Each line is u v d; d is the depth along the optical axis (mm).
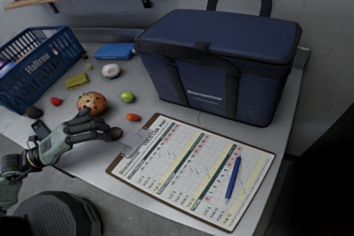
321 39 492
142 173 466
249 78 356
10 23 1013
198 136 503
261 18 386
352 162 449
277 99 389
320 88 653
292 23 364
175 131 521
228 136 496
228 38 353
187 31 385
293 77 576
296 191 825
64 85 722
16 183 484
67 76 753
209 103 490
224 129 509
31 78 649
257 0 471
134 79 672
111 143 535
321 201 531
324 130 851
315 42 509
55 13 797
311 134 922
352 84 572
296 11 453
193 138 502
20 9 852
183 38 372
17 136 608
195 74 405
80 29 822
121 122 572
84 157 521
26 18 913
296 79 570
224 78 382
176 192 428
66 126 446
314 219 514
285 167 1243
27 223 989
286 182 1085
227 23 386
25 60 604
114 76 681
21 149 1668
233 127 508
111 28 757
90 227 1027
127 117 540
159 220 1168
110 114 596
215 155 466
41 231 963
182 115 554
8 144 1733
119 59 747
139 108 592
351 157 464
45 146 446
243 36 351
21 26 1004
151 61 431
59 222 987
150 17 666
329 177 554
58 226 973
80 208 1083
